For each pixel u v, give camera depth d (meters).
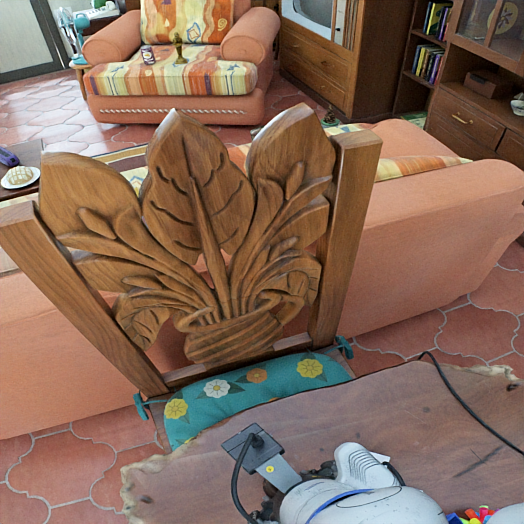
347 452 0.375
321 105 2.755
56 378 1.021
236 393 0.924
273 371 0.961
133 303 0.656
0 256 0.917
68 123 2.721
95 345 0.712
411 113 2.557
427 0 1.916
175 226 0.545
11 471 1.252
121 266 0.574
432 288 1.387
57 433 1.349
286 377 0.952
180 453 0.619
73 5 2.970
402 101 2.477
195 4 2.303
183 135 0.433
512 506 0.178
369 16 1.951
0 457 1.283
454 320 1.631
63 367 0.985
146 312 0.699
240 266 0.672
